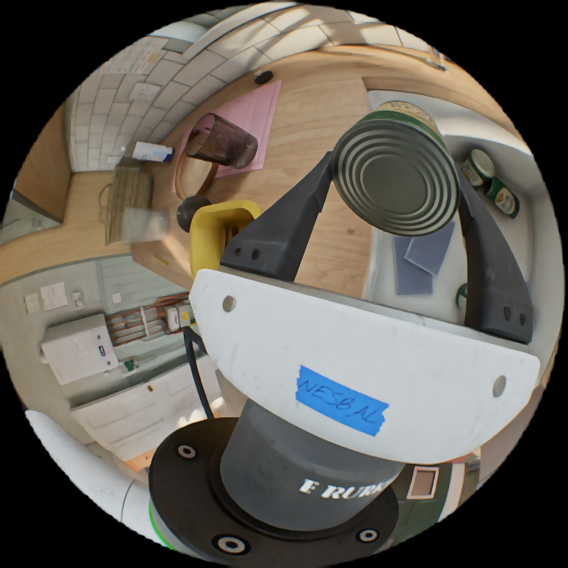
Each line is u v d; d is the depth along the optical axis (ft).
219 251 1.016
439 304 1.073
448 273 0.995
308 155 0.663
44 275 1.530
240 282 0.191
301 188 0.253
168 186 1.478
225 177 0.971
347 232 0.653
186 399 5.863
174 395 5.277
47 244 1.066
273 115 0.696
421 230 0.249
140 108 0.734
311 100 0.560
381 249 1.308
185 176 1.198
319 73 0.461
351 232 0.644
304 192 0.246
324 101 0.530
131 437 3.346
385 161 0.190
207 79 0.670
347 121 0.517
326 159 0.268
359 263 0.649
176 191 1.240
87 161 1.120
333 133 0.571
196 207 0.932
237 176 0.914
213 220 0.892
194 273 0.906
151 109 0.840
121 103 0.484
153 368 5.124
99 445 2.051
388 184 0.222
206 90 0.829
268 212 0.259
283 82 0.589
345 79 0.414
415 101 0.374
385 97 0.467
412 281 1.178
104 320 3.127
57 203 0.847
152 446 4.230
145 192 1.701
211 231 0.938
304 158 0.677
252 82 0.693
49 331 1.559
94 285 3.151
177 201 1.370
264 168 0.804
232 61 0.494
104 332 2.865
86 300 2.946
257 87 0.688
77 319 2.670
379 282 1.365
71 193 1.275
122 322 3.926
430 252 1.030
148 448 4.018
